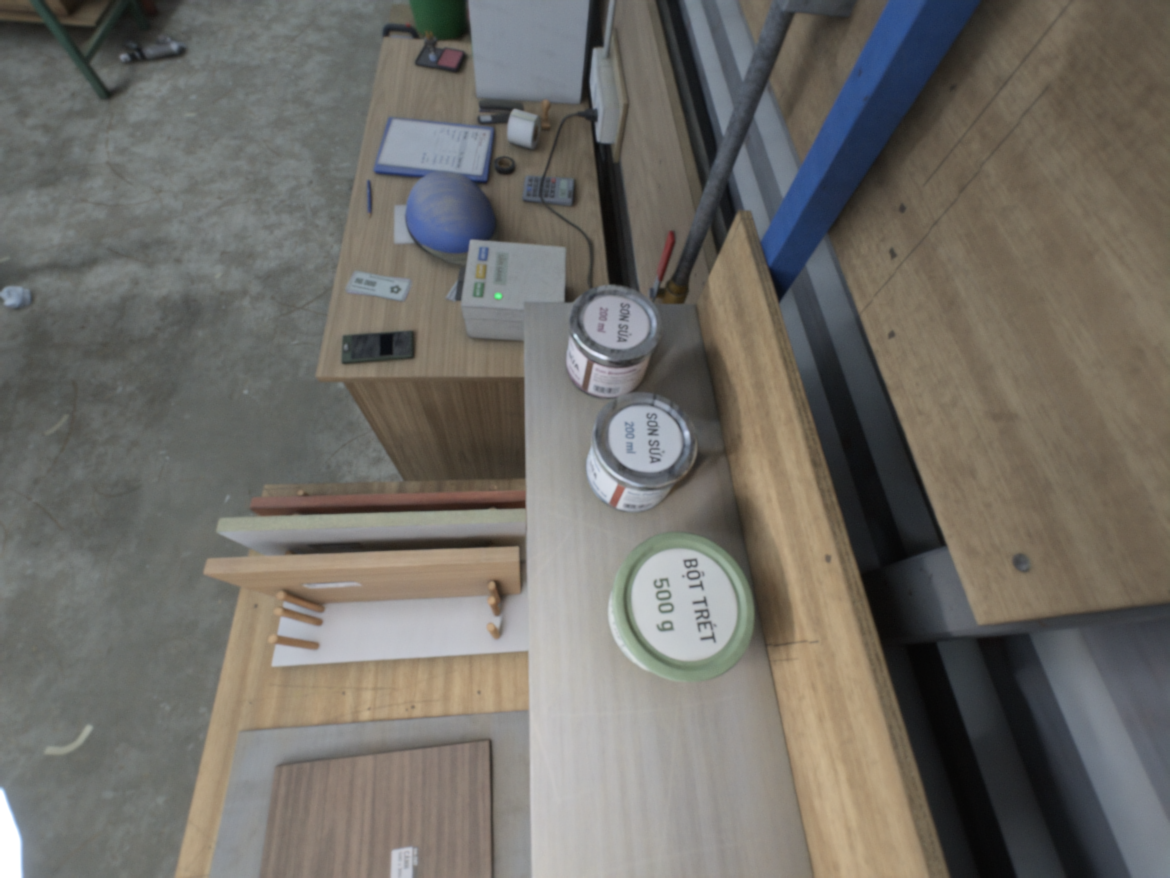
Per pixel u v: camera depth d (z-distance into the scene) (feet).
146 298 6.775
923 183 0.985
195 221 7.445
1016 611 0.810
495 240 4.409
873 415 1.621
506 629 2.699
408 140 4.918
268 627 2.648
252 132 8.406
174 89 8.698
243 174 7.960
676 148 2.676
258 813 2.298
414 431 4.763
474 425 4.728
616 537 1.360
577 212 4.770
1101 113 0.682
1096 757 0.988
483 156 4.911
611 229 6.159
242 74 9.051
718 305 1.557
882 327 1.102
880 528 1.549
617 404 1.279
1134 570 0.652
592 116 4.081
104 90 8.344
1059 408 0.740
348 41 9.801
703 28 3.113
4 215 7.163
